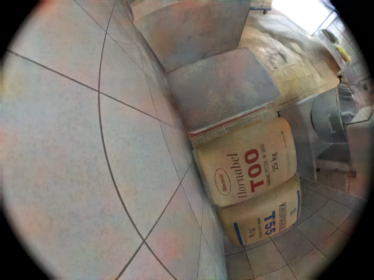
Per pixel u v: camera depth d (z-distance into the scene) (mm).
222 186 407
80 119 69
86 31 74
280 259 171
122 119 138
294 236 235
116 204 75
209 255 198
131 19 373
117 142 114
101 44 112
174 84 521
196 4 211
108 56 131
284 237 277
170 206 166
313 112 331
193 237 180
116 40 167
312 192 393
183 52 480
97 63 102
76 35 58
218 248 326
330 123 208
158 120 295
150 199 127
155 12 215
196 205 316
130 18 357
